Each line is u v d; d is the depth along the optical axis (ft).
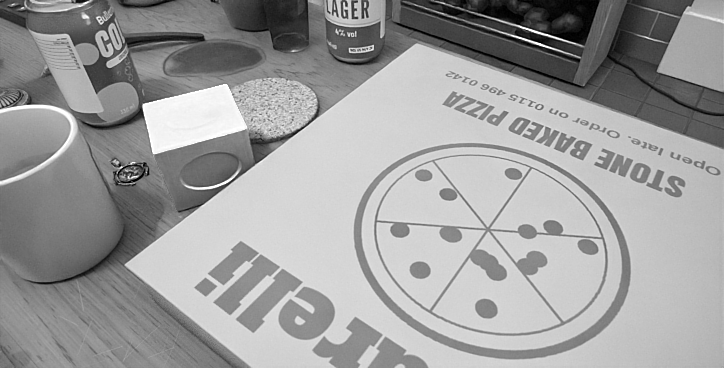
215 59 1.786
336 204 1.076
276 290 0.915
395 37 1.917
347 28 1.652
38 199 0.935
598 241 1.004
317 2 5.146
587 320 0.873
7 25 1.976
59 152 0.942
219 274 0.940
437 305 0.894
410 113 1.320
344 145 1.222
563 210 1.066
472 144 1.227
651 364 0.814
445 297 0.906
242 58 1.792
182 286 0.920
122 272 1.109
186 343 0.986
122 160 1.386
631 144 1.231
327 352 0.827
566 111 1.332
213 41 1.888
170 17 2.035
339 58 1.763
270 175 1.142
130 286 1.083
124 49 1.414
